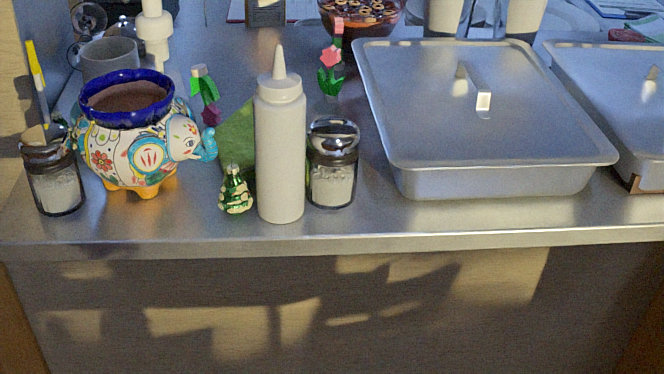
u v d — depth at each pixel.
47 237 0.633
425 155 0.660
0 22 0.718
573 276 1.073
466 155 0.663
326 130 0.634
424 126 0.707
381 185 0.719
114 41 0.877
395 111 0.732
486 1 1.324
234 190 0.645
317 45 1.019
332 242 0.653
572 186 0.691
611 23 1.374
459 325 1.131
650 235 0.684
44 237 0.633
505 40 0.899
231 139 0.760
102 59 0.887
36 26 0.783
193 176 0.724
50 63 0.840
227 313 1.065
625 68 0.855
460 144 0.679
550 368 1.246
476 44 0.891
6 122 0.805
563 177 0.679
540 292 1.092
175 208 0.677
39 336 1.076
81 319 1.053
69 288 1.005
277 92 0.567
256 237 0.644
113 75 0.677
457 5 0.887
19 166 0.850
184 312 1.057
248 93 0.884
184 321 1.071
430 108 0.740
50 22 0.837
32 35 0.769
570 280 1.079
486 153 0.667
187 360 1.140
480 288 1.072
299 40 1.033
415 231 0.657
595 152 0.675
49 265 0.970
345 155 0.634
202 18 1.308
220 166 0.741
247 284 1.024
